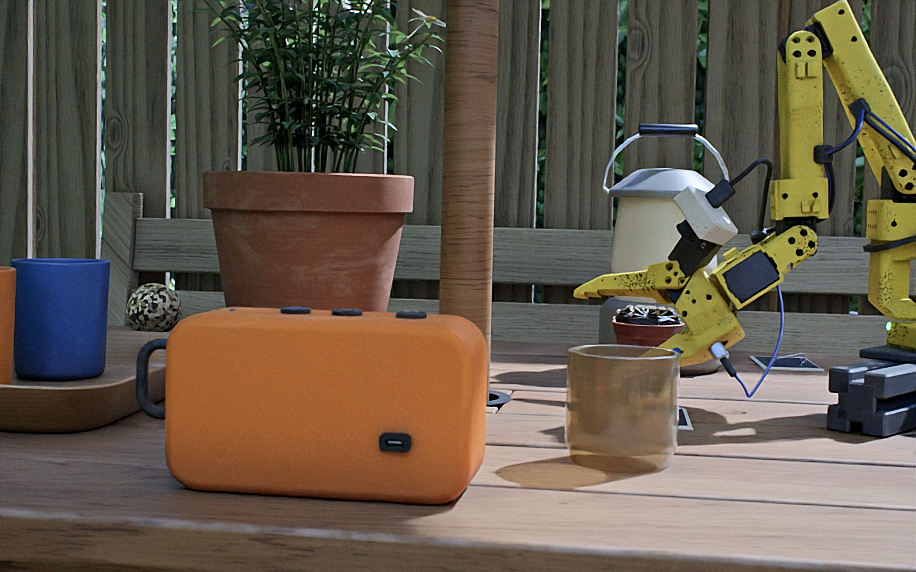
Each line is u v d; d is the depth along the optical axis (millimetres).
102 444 724
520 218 1783
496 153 1783
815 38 886
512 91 1775
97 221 1882
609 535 551
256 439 603
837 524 579
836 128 1714
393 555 544
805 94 882
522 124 1775
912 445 778
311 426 598
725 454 740
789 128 891
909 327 880
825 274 1671
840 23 882
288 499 602
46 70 1874
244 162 4125
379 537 545
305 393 598
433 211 1801
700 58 3951
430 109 1793
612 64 1752
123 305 1792
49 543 567
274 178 1064
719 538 550
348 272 1096
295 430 599
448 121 899
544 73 4094
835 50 883
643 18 1743
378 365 592
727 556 525
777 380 1059
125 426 781
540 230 1731
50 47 1871
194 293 1790
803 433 811
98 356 936
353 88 1129
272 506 587
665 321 961
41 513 568
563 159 1770
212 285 1855
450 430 589
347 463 597
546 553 534
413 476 592
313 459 599
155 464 676
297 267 1082
